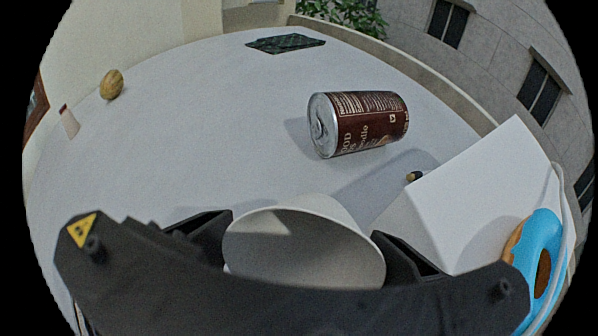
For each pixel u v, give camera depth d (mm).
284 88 331
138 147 207
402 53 1112
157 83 341
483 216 86
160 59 478
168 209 161
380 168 230
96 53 282
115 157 187
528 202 70
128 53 435
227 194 184
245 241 85
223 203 177
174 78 354
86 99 325
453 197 102
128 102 287
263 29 726
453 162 115
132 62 483
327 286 92
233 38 598
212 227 65
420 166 242
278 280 95
